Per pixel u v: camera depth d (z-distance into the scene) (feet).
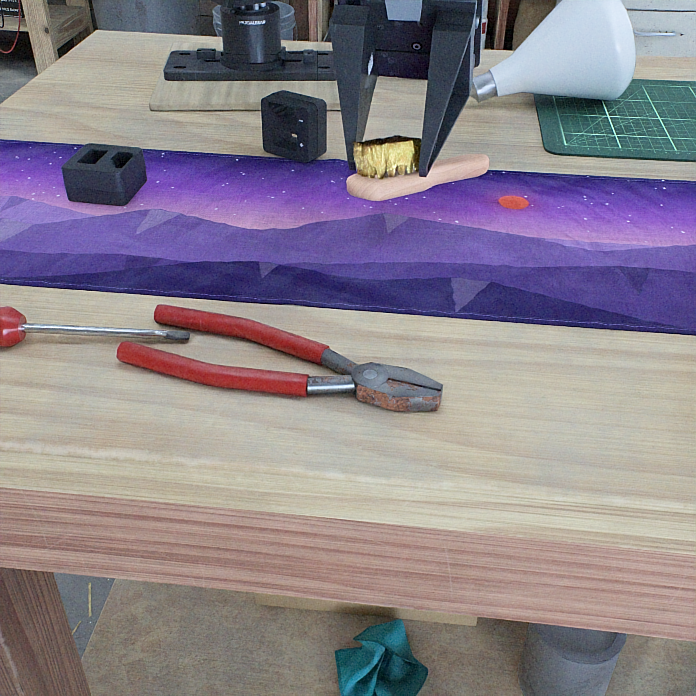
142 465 1.400
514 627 3.537
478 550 1.490
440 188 2.247
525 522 1.374
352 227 2.056
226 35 2.823
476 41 1.908
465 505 1.367
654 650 3.461
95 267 1.884
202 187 2.233
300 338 1.603
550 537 1.389
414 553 1.516
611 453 1.411
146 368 1.574
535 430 1.456
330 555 1.548
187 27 10.435
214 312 1.747
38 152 2.403
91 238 1.994
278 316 1.738
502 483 1.350
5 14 11.322
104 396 1.517
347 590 1.606
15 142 2.459
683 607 1.516
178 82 2.838
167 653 3.416
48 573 2.336
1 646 2.116
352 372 1.519
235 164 2.358
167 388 1.538
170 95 2.733
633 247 1.989
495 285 1.843
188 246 1.969
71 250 1.945
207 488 1.417
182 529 1.553
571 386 1.558
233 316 1.669
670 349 1.659
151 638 3.472
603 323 1.726
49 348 1.635
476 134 2.572
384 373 1.518
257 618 3.555
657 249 1.983
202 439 1.426
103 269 1.877
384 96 2.842
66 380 1.554
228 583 1.637
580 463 1.391
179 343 1.655
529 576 1.516
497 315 1.745
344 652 3.423
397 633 3.382
